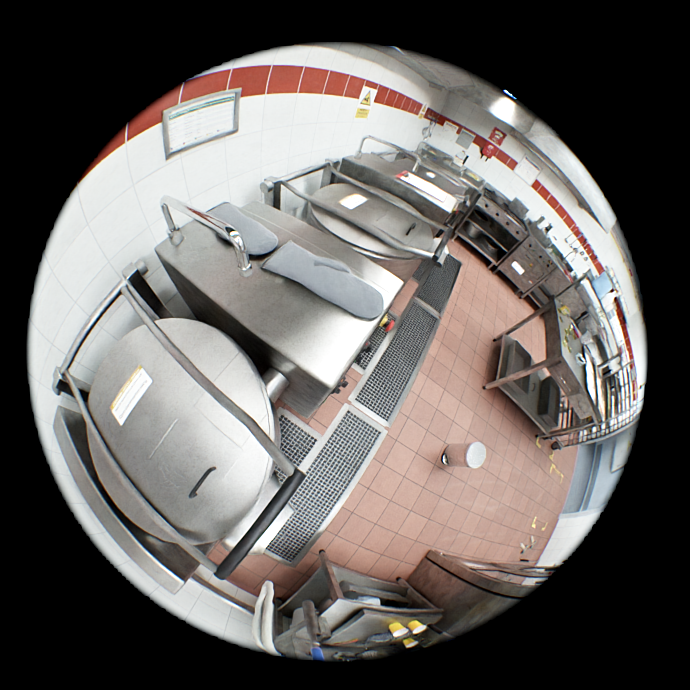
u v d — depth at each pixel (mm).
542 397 1646
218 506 377
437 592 693
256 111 466
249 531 320
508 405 1776
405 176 1026
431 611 475
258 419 480
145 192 400
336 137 960
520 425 1720
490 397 1761
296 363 470
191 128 337
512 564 952
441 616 407
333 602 511
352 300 533
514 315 2371
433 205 993
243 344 657
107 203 280
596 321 1728
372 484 1296
